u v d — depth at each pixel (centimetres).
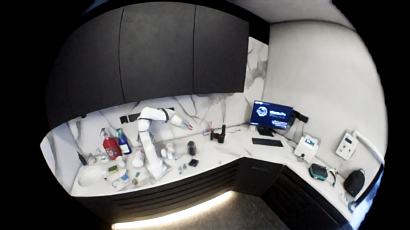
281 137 139.9
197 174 92.8
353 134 46.1
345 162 57.3
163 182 72.9
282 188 104.4
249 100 156.7
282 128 136.2
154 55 52.5
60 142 31.9
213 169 97.3
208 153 107.2
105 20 19.7
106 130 81.1
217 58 72.3
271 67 133.6
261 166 109.6
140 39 42.5
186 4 40.1
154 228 94.1
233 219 116.8
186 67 66.2
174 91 70.9
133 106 87.8
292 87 113.7
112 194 58.1
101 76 40.1
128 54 43.8
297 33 75.0
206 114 133.3
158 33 45.7
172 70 63.0
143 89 59.7
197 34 56.6
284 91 126.7
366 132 30.0
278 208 106.2
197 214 122.9
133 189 62.1
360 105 35.0
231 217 119.7
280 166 101.1
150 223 99.0
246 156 107.4
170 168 85.9
